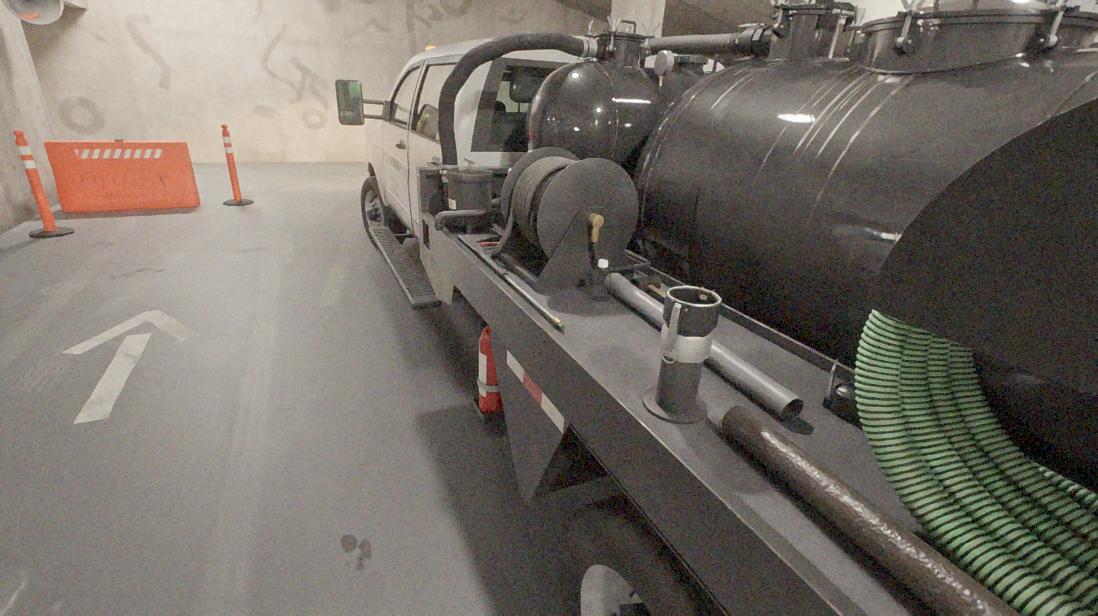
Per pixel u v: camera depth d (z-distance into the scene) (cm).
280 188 861.7
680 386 105.3
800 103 151.1
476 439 269.9
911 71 133.4
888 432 81.0
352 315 406.0
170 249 535.1
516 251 202.8
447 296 228.2
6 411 272.0
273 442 259.6
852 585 71.9
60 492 222.1
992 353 67.6
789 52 182.4
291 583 187.5
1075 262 59.2
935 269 72.5
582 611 148.1
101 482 228.6
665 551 111.6
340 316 403.1
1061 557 71.3
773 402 108.7
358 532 210.3
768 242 147.7
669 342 100.7
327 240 593.9
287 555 198.4
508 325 160.3
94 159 651.4
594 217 166.0
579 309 159.4
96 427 263.5
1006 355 66.2
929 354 87.5
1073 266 59.4
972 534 72.4
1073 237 59.1
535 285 170.7
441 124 233.5
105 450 248.0
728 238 161.4
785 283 144.9
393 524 215.0
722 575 82.8
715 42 219.2
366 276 489.6
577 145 223.3
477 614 180.0
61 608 174.5
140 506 217.1
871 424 82.5
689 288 106.3
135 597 179.5
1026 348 64.3
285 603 180.2
